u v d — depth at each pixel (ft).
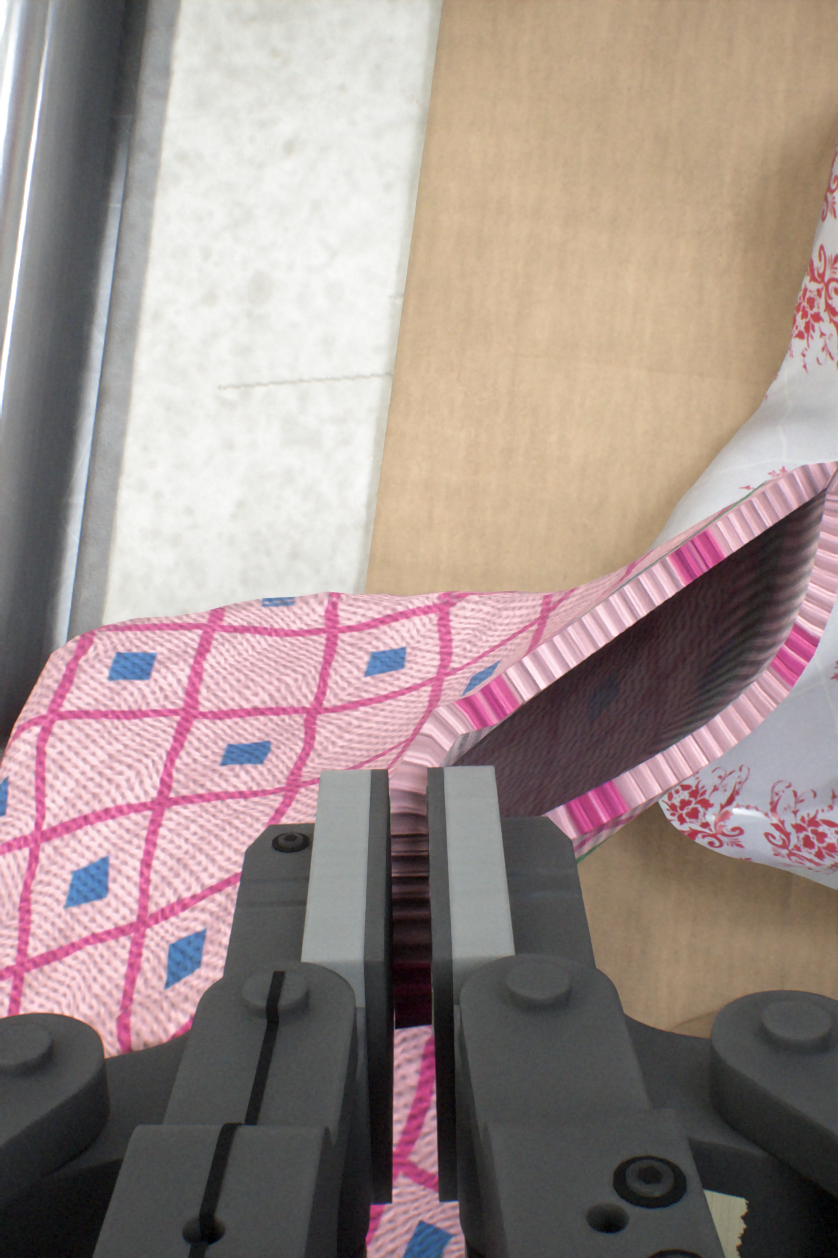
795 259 1.023
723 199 1.032
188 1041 0.402
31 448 1.057
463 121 1.055
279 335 1.073
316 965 0.431
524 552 1.025
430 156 1.055
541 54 1.053
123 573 1.070
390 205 1.073
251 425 1.070
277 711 0.916
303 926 0.481
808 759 0.968
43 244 1.043
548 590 1.022
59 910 0.843
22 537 1.057
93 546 1.074
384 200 1.073
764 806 0.971
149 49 1.101
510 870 0.507
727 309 1.025
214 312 1.079
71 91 1.065
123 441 1.078
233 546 1.064
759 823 0.962
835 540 0.641
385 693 0.911
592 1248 0.310
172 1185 0.329
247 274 1.079
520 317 1.039
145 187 1.092
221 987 0.423
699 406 1.022
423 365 1.043
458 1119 0.424
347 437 1.062
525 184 1.046
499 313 1.041
